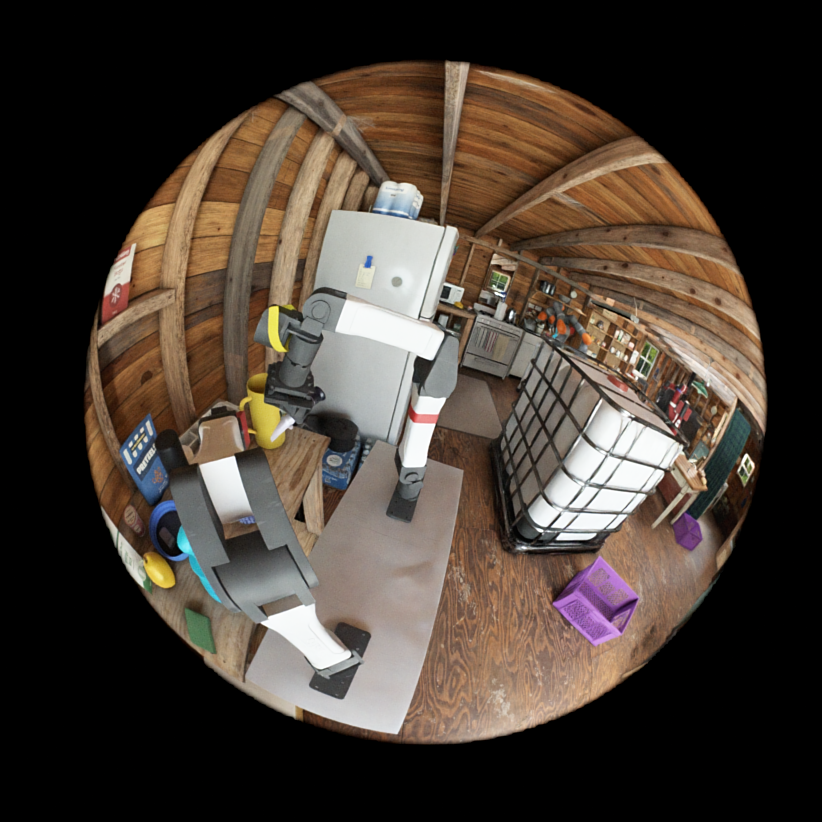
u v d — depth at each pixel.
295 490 0.638
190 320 0.640
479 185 1.513
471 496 1.876
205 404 0.880
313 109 0.357
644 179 0.370
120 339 0.267
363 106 0.491
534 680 0.596
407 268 1.325
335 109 0.461
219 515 0.145
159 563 0.190
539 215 1.717
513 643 0.869
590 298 3.559
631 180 0.458
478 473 2.123
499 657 0.785
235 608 0.097
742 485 1.346
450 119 0.489
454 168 1.282
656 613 0.777
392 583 0.468
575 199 1.045
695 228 0.338
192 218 0.322
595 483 1.133
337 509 0.602
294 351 0.392
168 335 0.482
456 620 1.000
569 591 1.094
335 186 1.190
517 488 1.598
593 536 1.412
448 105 0.380
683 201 0.252
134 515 0.221
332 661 0.182
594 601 1.091
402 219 1.174
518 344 4.168
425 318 1.483
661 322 2.542
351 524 0.577
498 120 0.512
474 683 0.626
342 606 0.384
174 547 0.295
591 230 1.367
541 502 1.325
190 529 0.098
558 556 1.481
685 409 1.876
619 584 1.022
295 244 1.058
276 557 0.137
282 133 0.418
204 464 0.138
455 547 1.451
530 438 1.709
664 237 0.623
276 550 0.141
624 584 0.987
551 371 1.638
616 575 1.066
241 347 0.933
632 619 0.840
